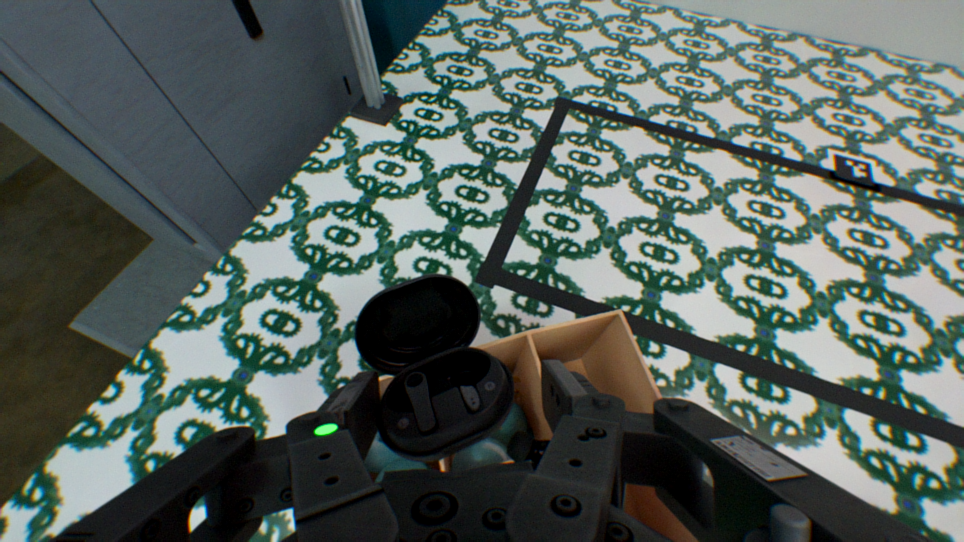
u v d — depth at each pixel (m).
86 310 1.048
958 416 0.359
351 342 0.389
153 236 1.138
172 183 0.808
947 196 0.503
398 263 0.438
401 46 1.657
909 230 0.473
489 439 0.295
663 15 0.730
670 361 0.384
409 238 0.456
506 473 0.074
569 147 0.540
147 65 0.693
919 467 0.337
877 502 0.323
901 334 0.401
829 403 0.364
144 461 0.331
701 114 0.581
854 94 0.613
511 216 0.475
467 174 0.510
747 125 0.569
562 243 0.455
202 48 0.774
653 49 0.670
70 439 0.339
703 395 0.367
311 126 1.144
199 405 0.356
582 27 0.703
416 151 0.531
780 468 0.069
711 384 0.372
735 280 0.433
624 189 0.501
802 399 0.366
